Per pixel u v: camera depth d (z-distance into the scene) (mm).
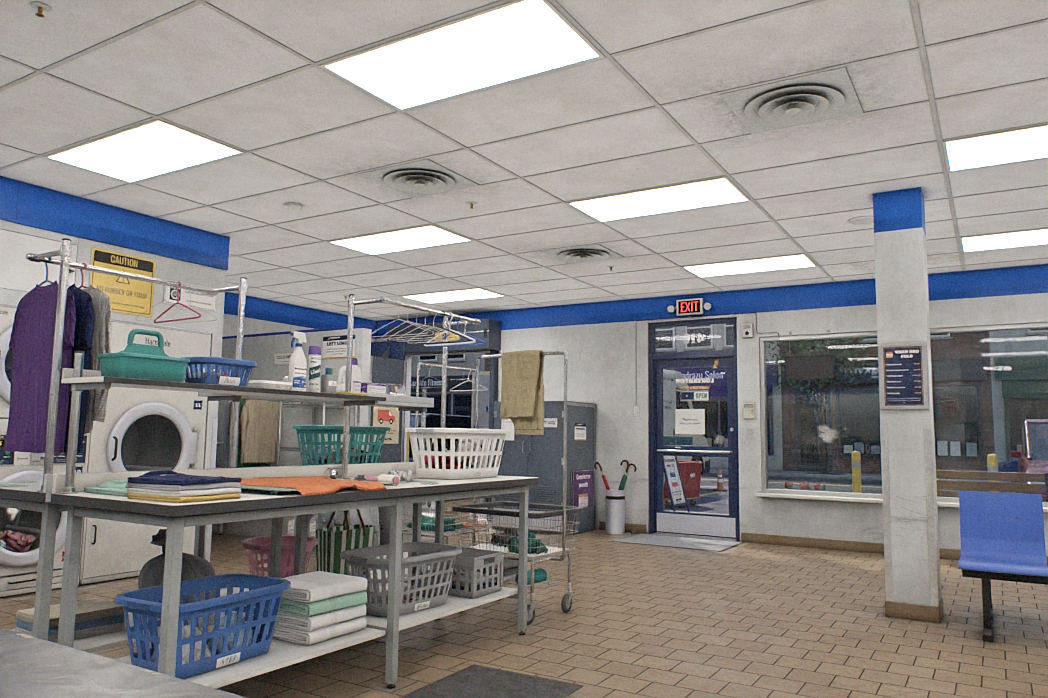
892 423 5156
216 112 4167
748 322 8828
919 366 5097
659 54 3461
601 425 9667
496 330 10501
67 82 3825
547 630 4560
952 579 6459
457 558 4303
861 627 4752
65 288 3096
